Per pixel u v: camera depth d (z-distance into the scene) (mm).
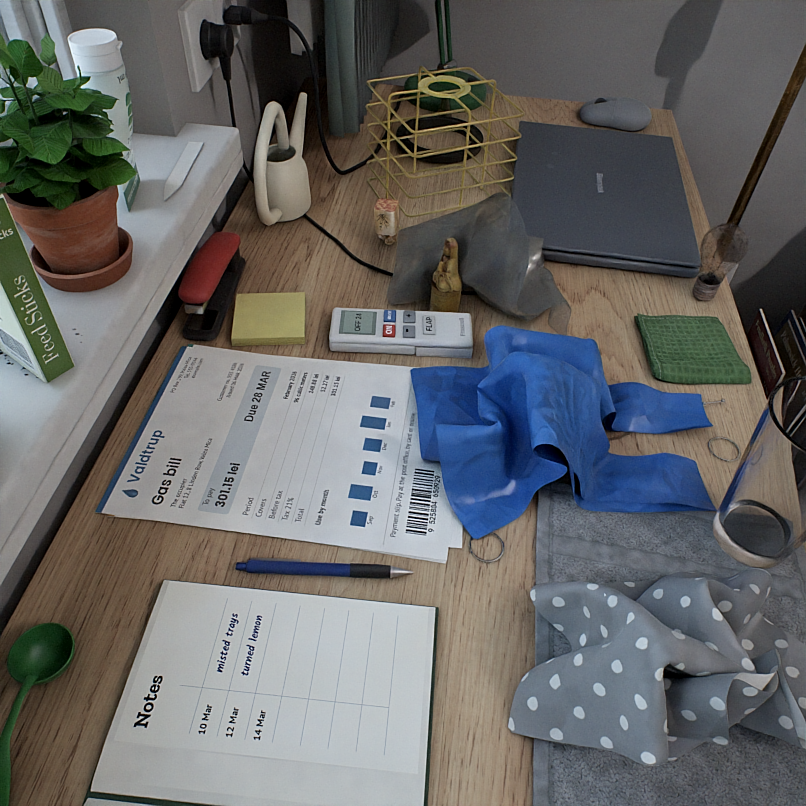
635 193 930
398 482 615
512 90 1369
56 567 548
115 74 577
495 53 1324
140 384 688
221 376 697
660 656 406
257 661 493
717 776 457
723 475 636
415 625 516
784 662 503
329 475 617
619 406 683
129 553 559
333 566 547
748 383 720
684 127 1379
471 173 1000
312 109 1123
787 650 510
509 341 689
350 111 941
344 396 684
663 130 1118
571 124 1121
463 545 575
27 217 513
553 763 459
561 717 456
